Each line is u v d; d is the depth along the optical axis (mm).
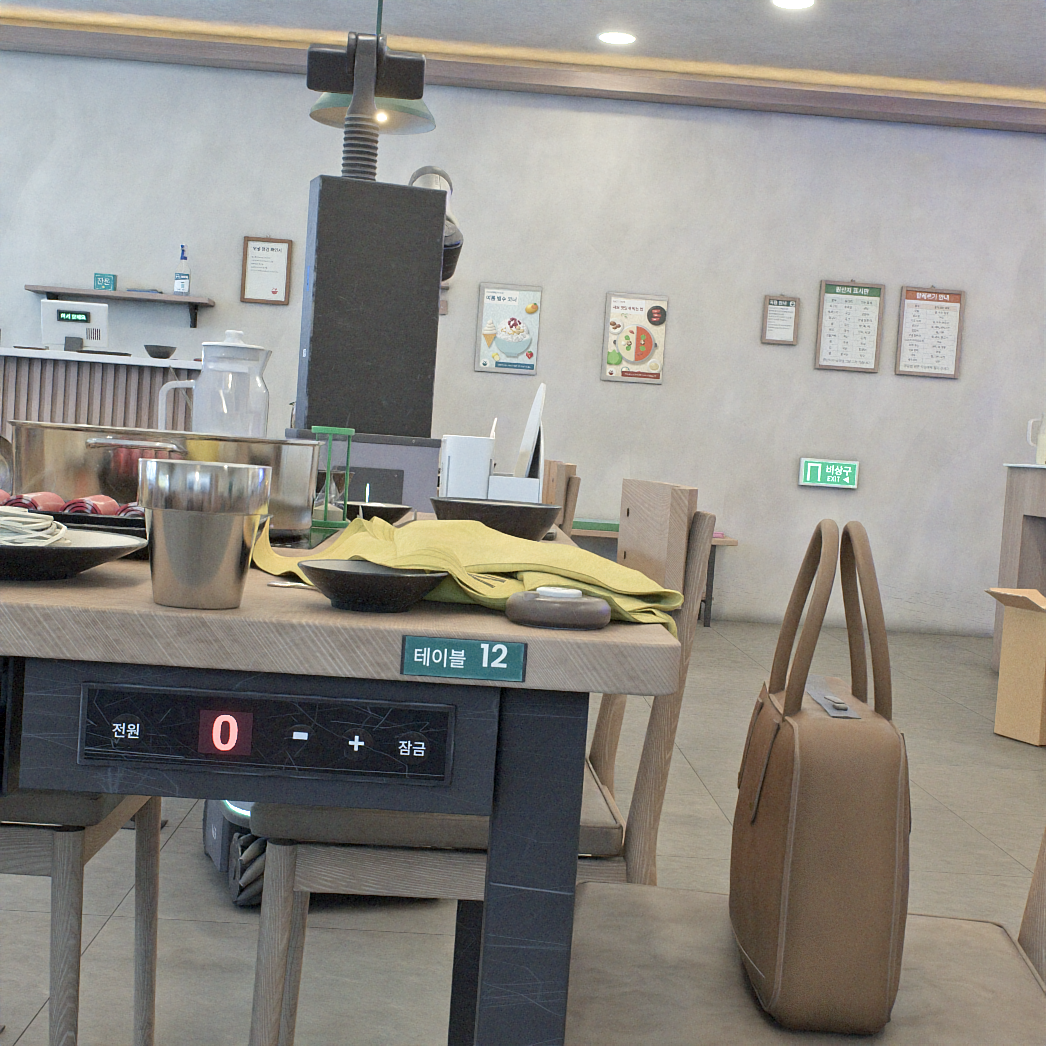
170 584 833
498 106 7907
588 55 7715
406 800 842
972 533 8118
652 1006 1072
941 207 8024
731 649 6859
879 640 1096
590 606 863
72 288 7671
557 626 857
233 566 839
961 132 8009
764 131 7968
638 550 1946
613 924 1261
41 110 7817
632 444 8023
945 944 1265
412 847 1620
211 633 813
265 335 7919
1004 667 5041
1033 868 3352
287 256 7884
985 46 7055
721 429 8037
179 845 3058
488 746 842
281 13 7336
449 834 1594
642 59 7719
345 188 2688
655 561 1872
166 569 832
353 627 816
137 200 7858
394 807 841
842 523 8088
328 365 2699
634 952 1193
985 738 4984
